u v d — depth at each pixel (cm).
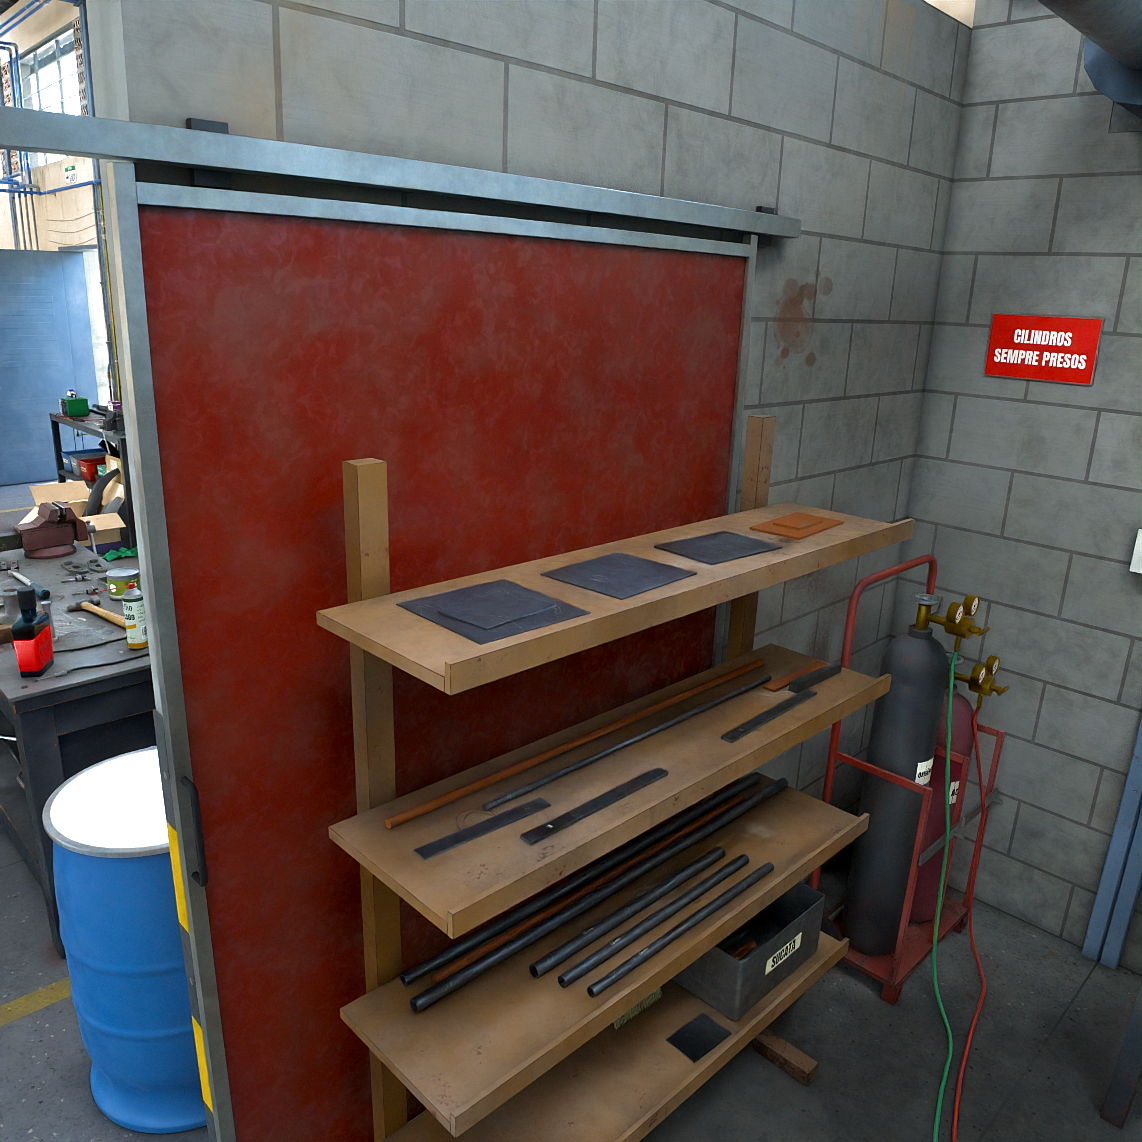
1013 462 260.1
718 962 194.3
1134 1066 204.2
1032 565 261.6
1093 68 201.6
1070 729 262.1
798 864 188.4
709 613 214.1
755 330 206.8
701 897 180.2
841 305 230.2
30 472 844.0
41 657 237.4
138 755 216.9
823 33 198.9
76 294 840.1
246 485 125.9
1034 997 250.9
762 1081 221.5
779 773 266.8
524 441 160.4
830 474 246.3
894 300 248.9
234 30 113.5
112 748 255.1
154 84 108.6
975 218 254.7
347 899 156.5
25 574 319.9
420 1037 143.4
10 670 240.9
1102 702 254.4
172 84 110.1
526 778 154.2
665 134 171.9
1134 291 229.9
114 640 262.9
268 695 136.2
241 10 113.5
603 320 166.9
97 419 698.8
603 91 158.7
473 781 152.6
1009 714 274.5
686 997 201.1
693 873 185.2
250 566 129.2
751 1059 228.1
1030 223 244.6
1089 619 252.9
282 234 120.9
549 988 154.9
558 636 118.2
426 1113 169.7
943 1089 219.0
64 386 848.4
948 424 271.6
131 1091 200.4
